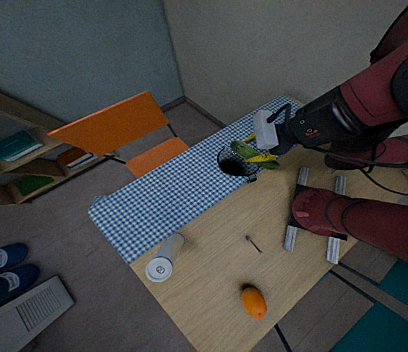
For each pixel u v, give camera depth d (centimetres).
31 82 68.6
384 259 102.5
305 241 41.7
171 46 92.5
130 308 92.0
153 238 41.6
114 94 98.3
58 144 82.2
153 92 116.2
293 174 48.7
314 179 48.2
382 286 46.2
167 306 36.3
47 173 98.9
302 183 45.6
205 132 137.8
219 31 61.9
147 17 72.8
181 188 46.7
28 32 55.7
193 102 139.2
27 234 106.2
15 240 104.8
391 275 47.1
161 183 47.2
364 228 24.9
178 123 141.1
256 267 39.4
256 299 32.8
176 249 32.6
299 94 59.0
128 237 41.6
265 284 38.1
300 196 42.5
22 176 111.4
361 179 48.3
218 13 56.2
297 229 42.8
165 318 90.4
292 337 87.8
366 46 36.7
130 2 64.7
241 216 43.9
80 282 96.4
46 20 55.7
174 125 140.2
